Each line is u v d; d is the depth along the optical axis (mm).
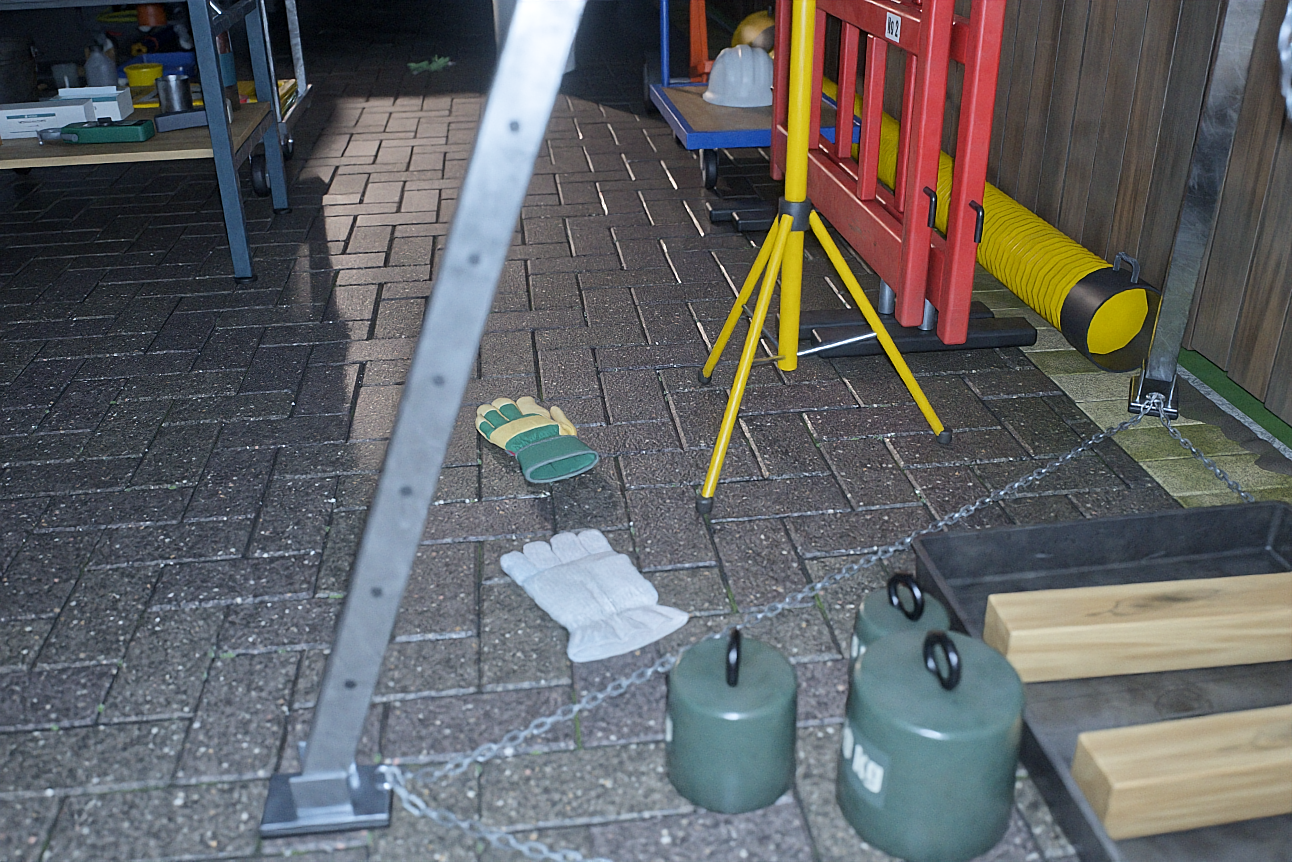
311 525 1516
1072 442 1700
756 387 1882
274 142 2714
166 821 1055
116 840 1034
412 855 1019
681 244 2549
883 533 1484
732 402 1530
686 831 1041
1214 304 1803
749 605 1351
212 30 2137
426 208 2822
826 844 1025
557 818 1057
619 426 1762
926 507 1549
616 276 2365
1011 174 2508
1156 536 1396
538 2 749
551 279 2353
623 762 1121
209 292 2313
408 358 2005
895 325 2021
